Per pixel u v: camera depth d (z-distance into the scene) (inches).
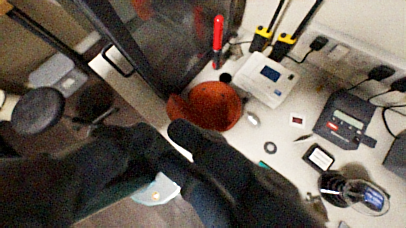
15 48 52.15
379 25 14.71
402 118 18.69
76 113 58.89
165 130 21.33
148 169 39.44
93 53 68.56
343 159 17.86
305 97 20.83
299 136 19.22
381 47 15.85
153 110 22.56
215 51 19.45
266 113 20.65
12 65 54.18
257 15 22.69
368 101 19.33
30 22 49.24
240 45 23.94
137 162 36.29
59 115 35.41
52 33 57.30
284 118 20.17
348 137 17.01
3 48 50.01
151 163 40.32
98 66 26.51
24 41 52.81
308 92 21.03
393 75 15.83
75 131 56.33
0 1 30.96
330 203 15.98
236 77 20.73
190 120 13.42
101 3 7.91
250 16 23.63
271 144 19.05
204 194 2.31
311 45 18.45
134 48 11.29
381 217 15.74
